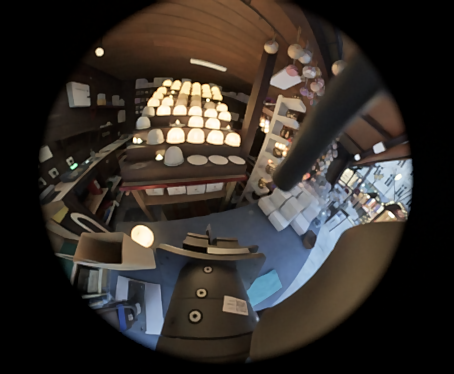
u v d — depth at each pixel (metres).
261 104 0.574
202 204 1.376
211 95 0.827
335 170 1.420
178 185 0.433
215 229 0.428
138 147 0.342
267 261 0.303
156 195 0.525
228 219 0.496
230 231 0.435
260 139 3.296
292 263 0.275
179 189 0.580
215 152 0.590
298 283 0.487
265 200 0.602
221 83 1.484
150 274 0.147
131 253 0.106
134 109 1.004
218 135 0.539
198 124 0.538
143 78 0.739
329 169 1.571
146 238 0.237
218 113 0.727
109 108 0.532
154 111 0.476
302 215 0.529
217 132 0.537
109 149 0.706
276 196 0.570
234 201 1.456
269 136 0.592
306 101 0.885
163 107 0.437
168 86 0.609
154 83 0.877
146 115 0.396
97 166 0.430
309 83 0.451
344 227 1.346
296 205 0.460
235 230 0.445
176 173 0.434
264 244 0.388
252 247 0.074
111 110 0.603
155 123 0.470
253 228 0.471
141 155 0.376
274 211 0.529
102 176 0.526
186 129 0.519
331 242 0.983
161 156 0.436
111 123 0.733
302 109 0.358
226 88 1.728
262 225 0.496
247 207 0.600
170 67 0.675
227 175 0.592
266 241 0.404
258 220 0.524
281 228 0.442
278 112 0.478
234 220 0.498
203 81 1.419
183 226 0.392
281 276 0.223
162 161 0.427
